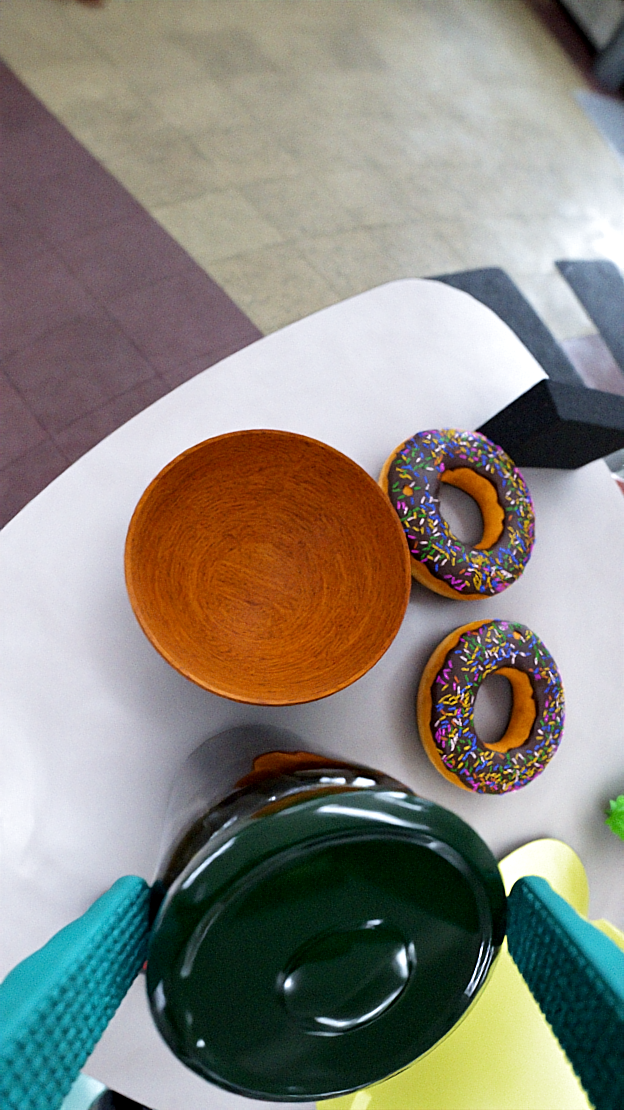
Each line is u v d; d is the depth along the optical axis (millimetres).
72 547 183
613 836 307
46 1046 53
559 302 937
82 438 755
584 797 288
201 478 160
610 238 926
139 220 628
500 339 210
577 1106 136
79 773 203
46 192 539
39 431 726
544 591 249
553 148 778
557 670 224
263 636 203
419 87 624
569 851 287
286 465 167
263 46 493
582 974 59
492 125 712
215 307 745
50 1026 55
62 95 440
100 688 199
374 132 660
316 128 627
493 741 257
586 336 986
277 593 204
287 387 190
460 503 225
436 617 234
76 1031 61
